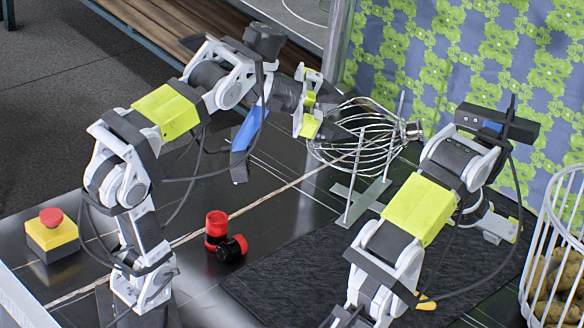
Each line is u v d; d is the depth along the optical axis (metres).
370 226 1.130
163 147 3.217
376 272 1.101
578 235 1.755
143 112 1.207
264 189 1.767
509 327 1.530
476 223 1.293
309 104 1.324
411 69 1.923
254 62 1.264
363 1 1.948
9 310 1.485
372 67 2.014
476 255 1.670
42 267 1.517
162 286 1.356
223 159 1.834
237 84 1.252
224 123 3.391
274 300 1.512
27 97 3.379
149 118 1.198
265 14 2.442
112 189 1.182
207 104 1.241
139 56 3.729
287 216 1.706
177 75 3.639
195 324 1.451
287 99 1.326
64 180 2.996
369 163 1.883
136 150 1.161
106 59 3.677
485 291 1.592
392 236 1.124
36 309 1.442
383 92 2.019
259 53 1.292
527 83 1.702
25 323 1.443
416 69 1.912
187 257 1.580
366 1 1.943
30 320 1.421
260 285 1.537
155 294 1.354
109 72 3.596
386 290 1.134
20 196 2.902
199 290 1.516
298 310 1.499
